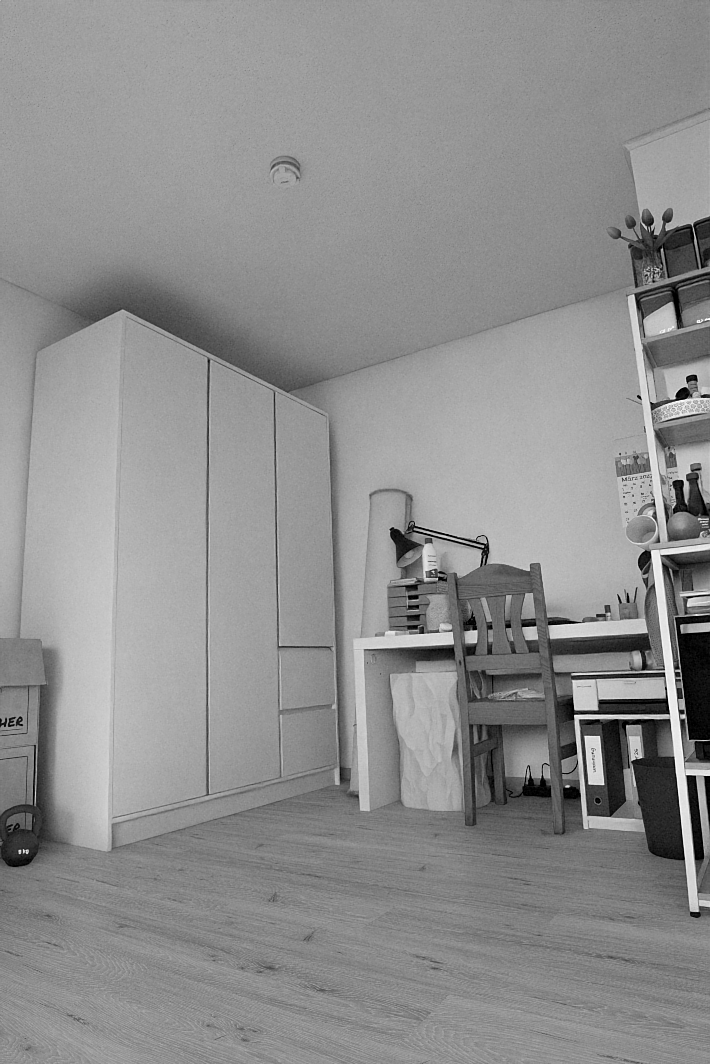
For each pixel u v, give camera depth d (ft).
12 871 6.737
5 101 6.503
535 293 10.510
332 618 11.866
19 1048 3.444
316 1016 3.739
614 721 8.356
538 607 7.959
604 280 10.188
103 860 7.098
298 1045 3.442
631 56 6.271
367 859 6.858
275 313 10.842
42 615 8.734
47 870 6.759
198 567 9.271
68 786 7.971
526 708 7.988
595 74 6.475
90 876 6.532
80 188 7.797
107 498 8.308
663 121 7.084
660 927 4.752
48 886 6.233
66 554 8.623
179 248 9.042
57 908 5.626
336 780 11.372
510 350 11.356
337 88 6.570
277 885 6.119
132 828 7.845
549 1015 3.634
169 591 8.768
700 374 6.684
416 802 9.197
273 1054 3.364
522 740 10.330
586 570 10.160
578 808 8.757
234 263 9.442
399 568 11.109
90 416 8.756
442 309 10.910
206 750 9.032
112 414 8.496
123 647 8.033
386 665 10.062
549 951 4.464
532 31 5.995
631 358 10.218
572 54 6.244
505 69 6.403
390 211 8.466
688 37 6.063
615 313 10.448
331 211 8.425
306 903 5.616
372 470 12.565
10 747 7.511
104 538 8.229
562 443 10.638
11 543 9.156
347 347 12.110
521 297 10.617
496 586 8.292
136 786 7.909
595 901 5.355
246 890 6.003
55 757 8.183
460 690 8.459
